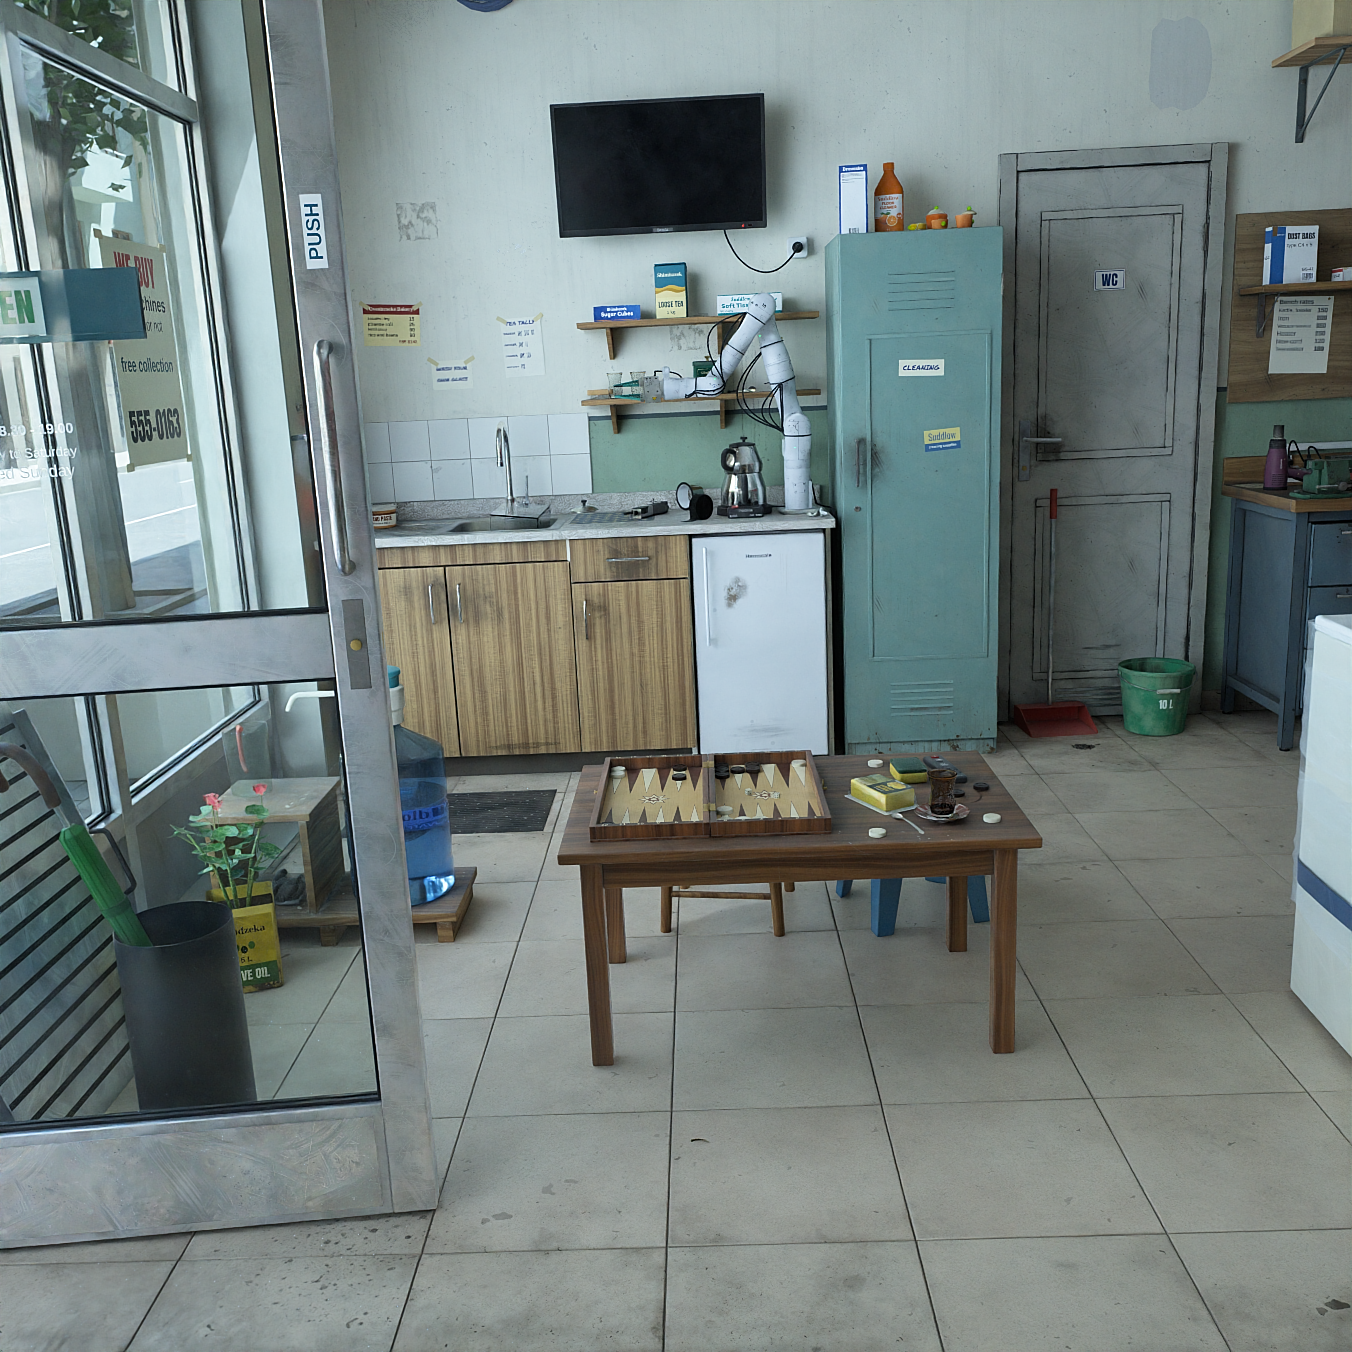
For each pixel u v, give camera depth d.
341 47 4.622
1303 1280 1.984
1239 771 4.373
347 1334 1.966
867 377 4.380
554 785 4.572
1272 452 4.601
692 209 4.594
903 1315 1.951
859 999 2.928
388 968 2.126
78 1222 2.180
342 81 4.648
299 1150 2.184
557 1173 2.339
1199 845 3.739
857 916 3.368
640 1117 2.504
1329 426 4.856
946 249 4.283
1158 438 4.848
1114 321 4.754
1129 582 4.975
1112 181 4.644
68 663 1.972
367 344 4.855
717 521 4.479
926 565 4.526
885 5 4.555
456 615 4.520
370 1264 2.121
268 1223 2.213
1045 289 4.729
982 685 4.621
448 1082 2.662
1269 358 4.781
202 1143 2.167
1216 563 4.983
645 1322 1.962
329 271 1.876
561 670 4.558
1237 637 4.983
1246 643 4.912
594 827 2.596
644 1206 2.235
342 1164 2.197
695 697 4.650
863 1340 1.905
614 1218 2.207
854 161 4.676
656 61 4.612
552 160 4.695
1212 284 4.705
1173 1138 2.357
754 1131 2.440
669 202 4.586
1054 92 4.609
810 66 4.606
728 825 2.590
